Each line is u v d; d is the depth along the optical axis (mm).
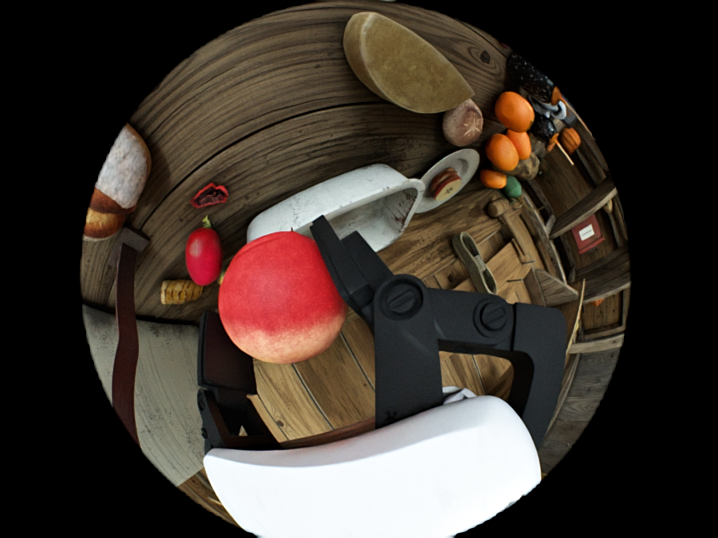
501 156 178
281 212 161
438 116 131
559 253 500
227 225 153
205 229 122
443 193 277
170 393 114
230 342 68
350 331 383
